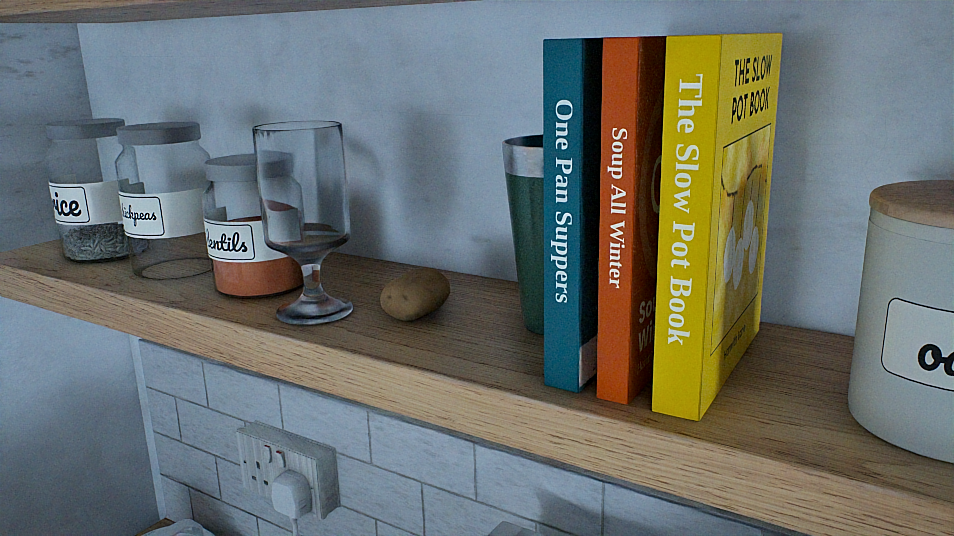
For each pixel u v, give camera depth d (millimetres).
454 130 744
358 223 844
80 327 1093
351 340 607
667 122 426
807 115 570
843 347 568
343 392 596
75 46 1035
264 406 1007
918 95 529
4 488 1032
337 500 968
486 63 706
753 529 670
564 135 463
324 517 948
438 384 539
